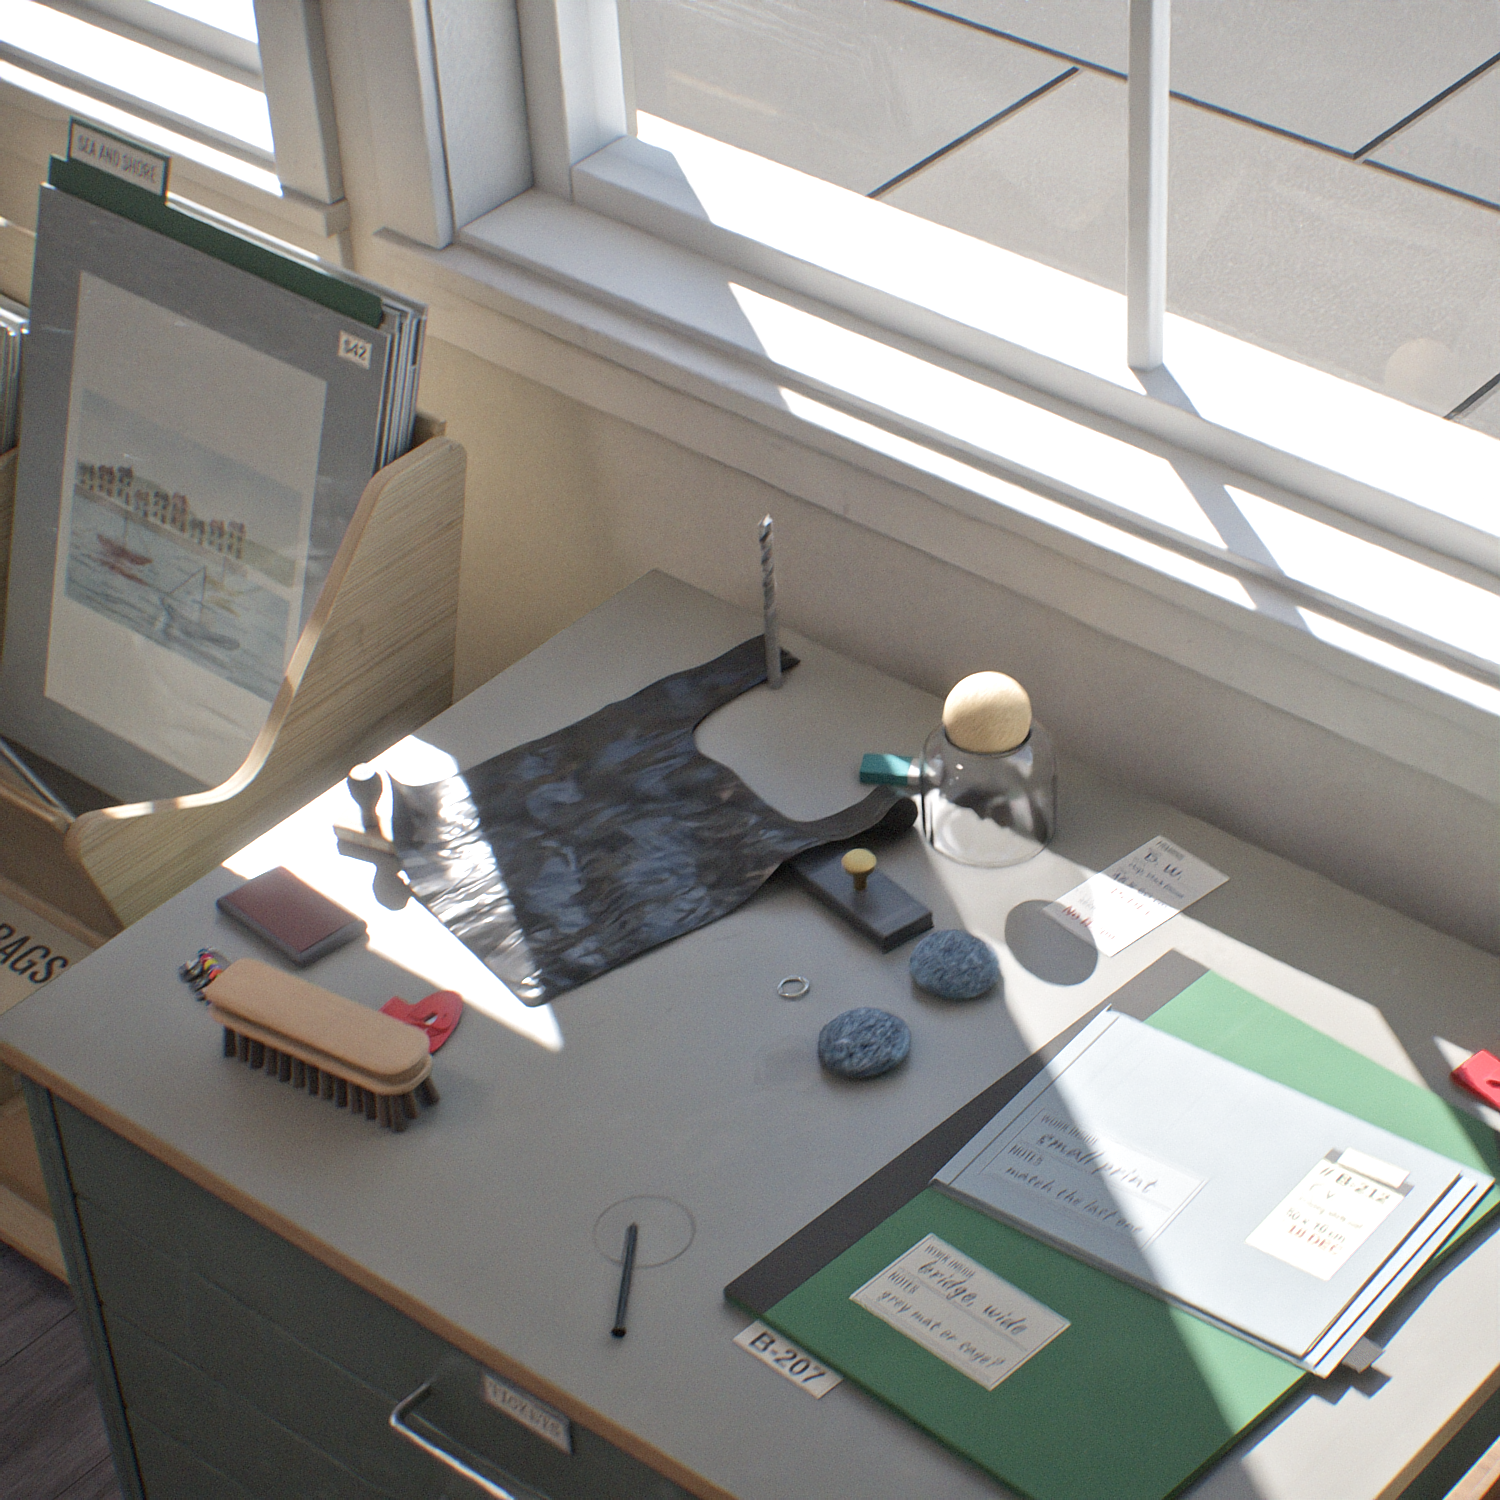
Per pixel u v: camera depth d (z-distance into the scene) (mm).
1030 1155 2490
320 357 2959
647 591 3025
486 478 3239
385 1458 2601
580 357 3046
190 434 3074
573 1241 2455
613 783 2819
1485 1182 2467
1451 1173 2468
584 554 3205
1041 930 2691
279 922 2693
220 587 3095
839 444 2871
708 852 2757
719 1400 2345
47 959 3508
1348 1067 2560
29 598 3245
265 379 3005
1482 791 2648
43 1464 3302
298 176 3157
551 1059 2593
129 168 3046
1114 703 2870
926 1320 2382
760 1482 2292
